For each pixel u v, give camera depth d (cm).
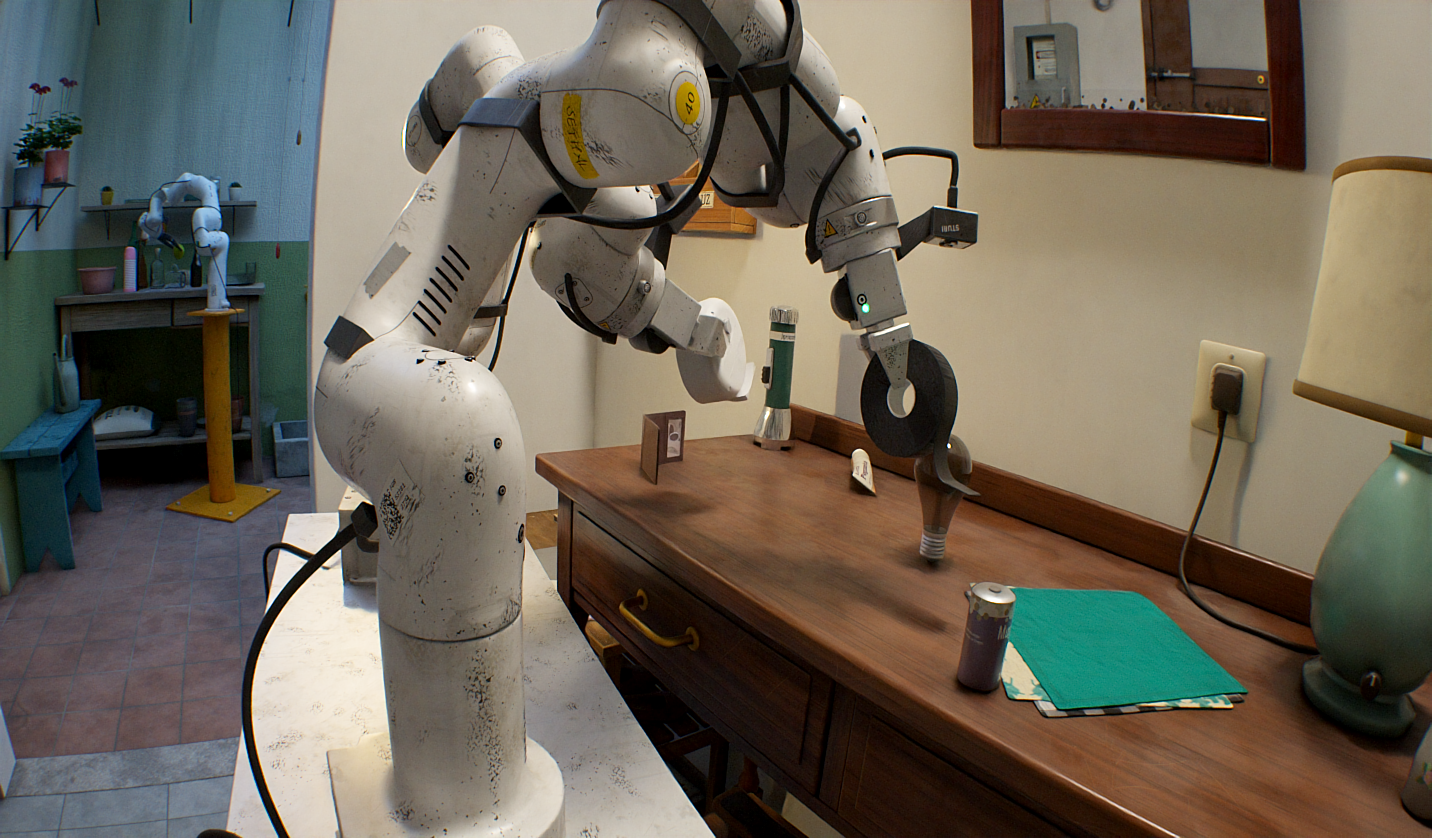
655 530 71.9
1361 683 34.0
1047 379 83.1
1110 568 69.2
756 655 62.6
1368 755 32.2
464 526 30.7
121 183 279.3
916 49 95.6
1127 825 32.3
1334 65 48.1
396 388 31.2
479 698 32.6
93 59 252.1
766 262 125.3
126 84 269.1
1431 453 33.2
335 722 51.1
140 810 109.0
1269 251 57.9
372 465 31.1
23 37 153.2
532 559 89.2
